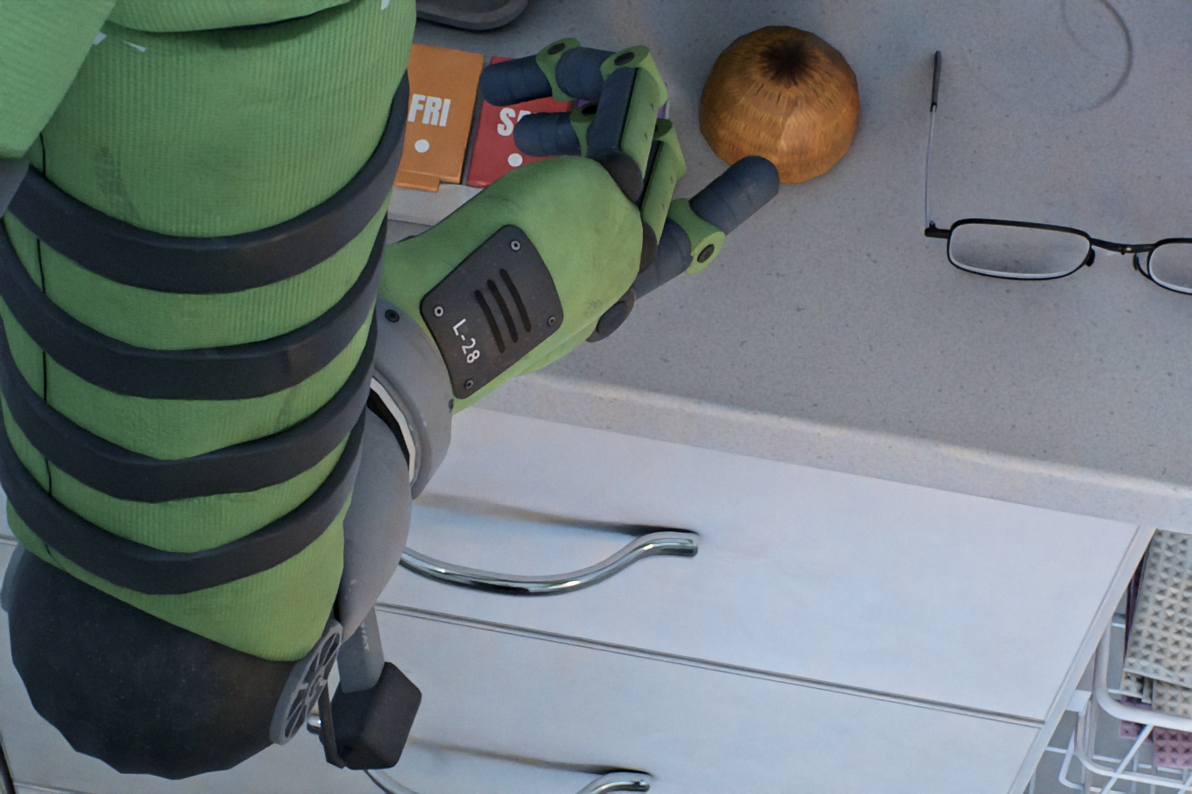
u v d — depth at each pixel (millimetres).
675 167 856
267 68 480
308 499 611
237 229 515
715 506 1030
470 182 949
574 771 1259
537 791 1285
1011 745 1162
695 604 1100
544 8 1026
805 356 961
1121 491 950
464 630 1153
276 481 586
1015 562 1029
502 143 957
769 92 976
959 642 1091
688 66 1018
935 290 978
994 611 1064
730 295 971
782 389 954
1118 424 956
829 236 986
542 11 1026
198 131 492
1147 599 1341
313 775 1313
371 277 560
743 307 969
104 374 548
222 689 662
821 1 1036
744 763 1221
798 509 1022
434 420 738
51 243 525
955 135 1011
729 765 1226
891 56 1026
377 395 731
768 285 974
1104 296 981
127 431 566
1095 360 968
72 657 661
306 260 529
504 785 1286
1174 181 1007
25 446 598
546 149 897
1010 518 1002
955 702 1136
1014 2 1042
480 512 1063
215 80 478
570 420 969
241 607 624
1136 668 1323
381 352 728
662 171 845
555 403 961
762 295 972
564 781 1270
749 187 865
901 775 1206
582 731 1220
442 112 962
